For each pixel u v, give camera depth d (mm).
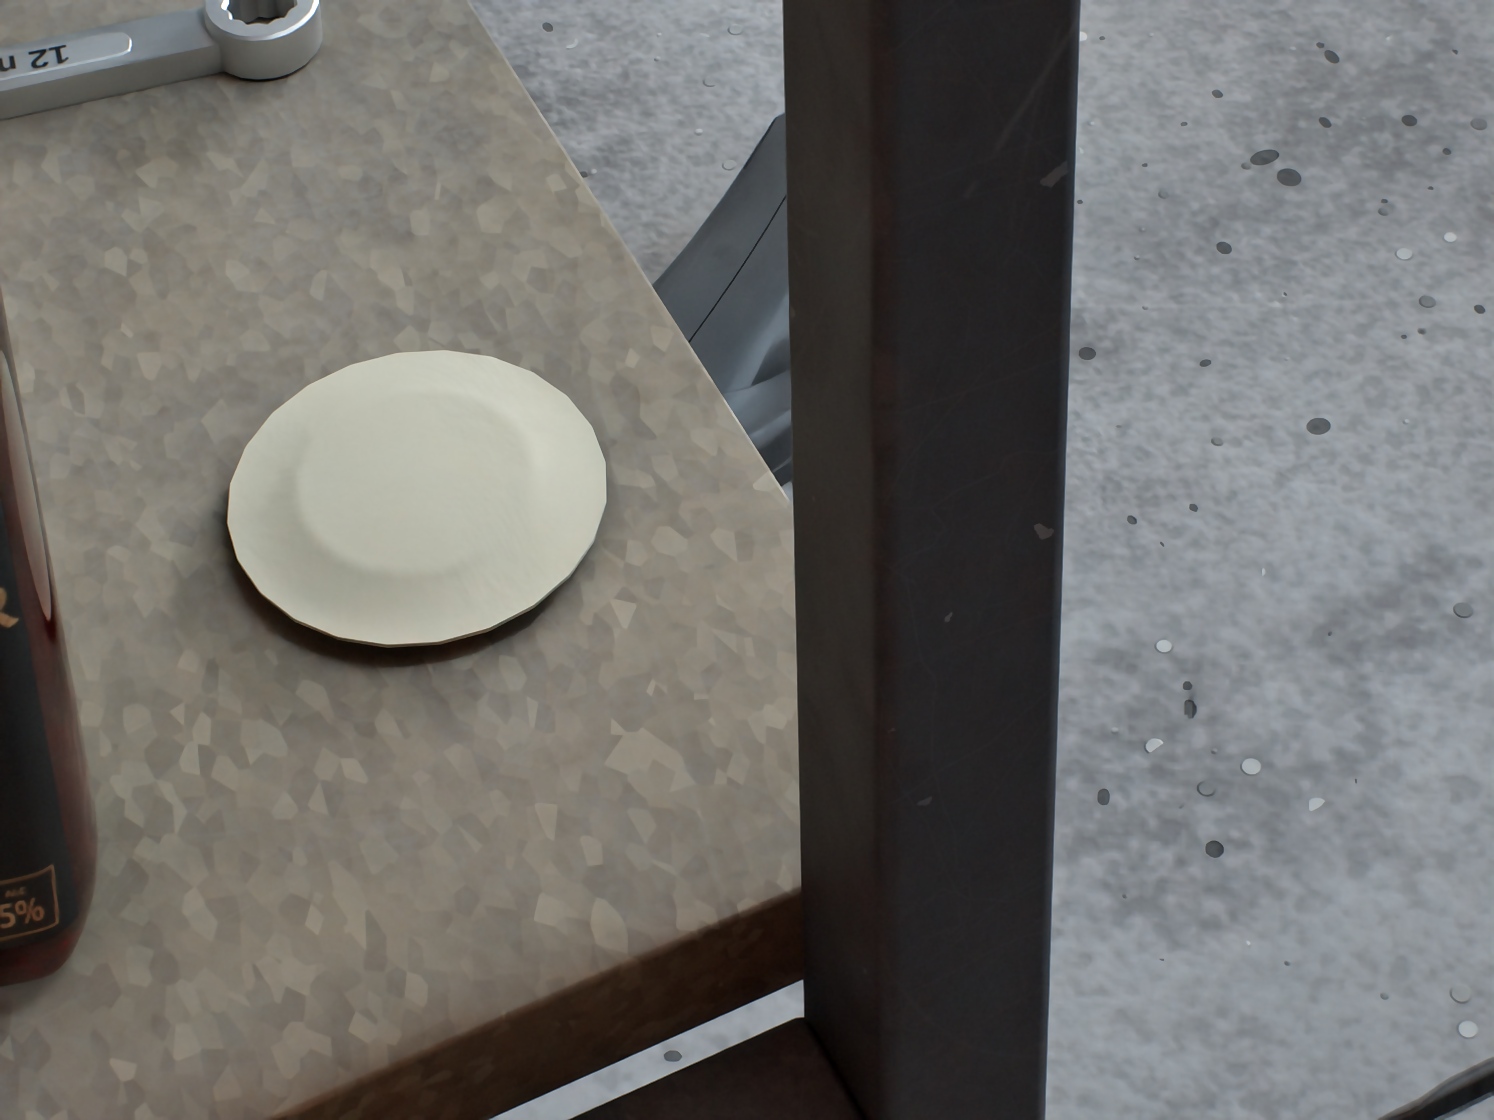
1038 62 482
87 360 680
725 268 1126
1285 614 1078
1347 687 1058
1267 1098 964
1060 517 529
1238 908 1006
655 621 633
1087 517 1106
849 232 494
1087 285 1175
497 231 701
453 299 688
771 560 642
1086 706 1056
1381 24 1260
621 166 1219
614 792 607
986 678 538
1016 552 528
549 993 580
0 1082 571
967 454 513
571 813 604
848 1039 585
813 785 568
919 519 515
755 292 1119
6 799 557
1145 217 1196
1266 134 1222
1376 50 1250
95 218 706
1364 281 1173
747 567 641
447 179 711
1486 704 1053
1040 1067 592
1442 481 1113
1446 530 1099
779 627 631
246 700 623
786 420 1112
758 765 610
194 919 592
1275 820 1026
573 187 709
